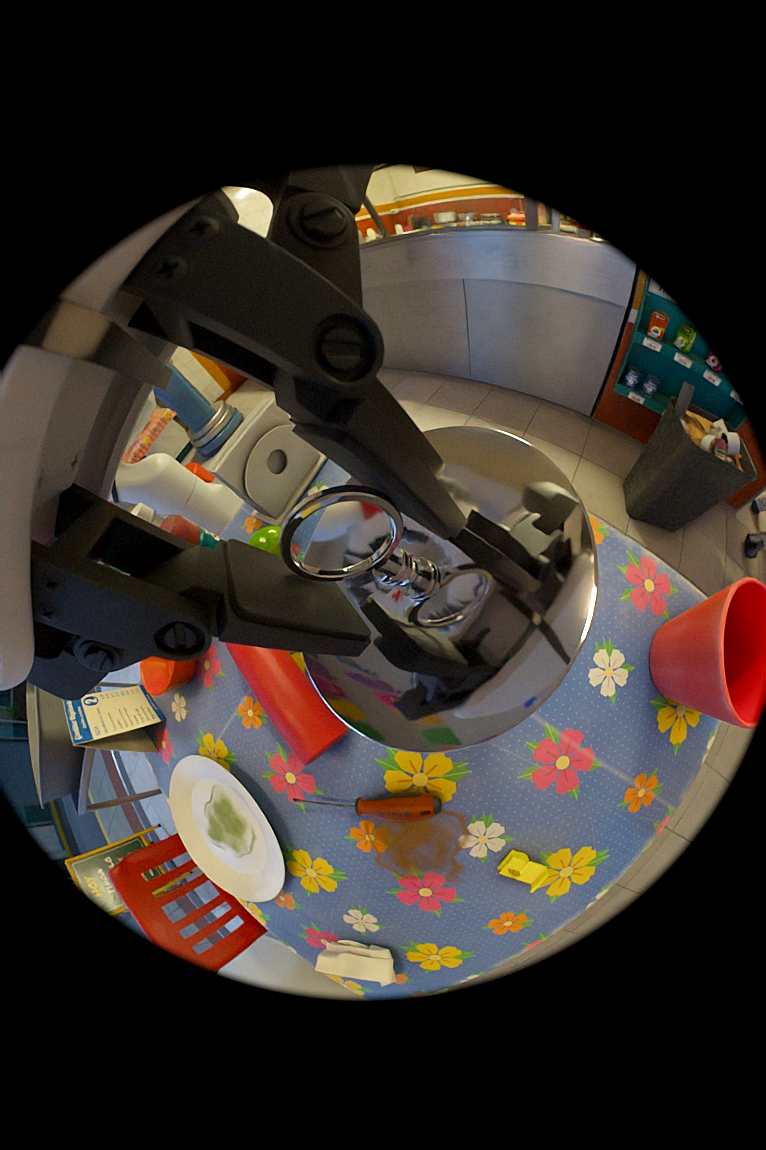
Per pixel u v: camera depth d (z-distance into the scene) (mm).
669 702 116
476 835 144
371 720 69
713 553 519
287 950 411
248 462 245
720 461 264
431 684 62
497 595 56
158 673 292
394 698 67
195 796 234
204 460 2087
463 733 50
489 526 62
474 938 90
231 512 480
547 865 108
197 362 1993
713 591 494
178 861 898
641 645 144
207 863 187
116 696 277
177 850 358
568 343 670
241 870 181
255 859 184
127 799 457
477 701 51
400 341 1268
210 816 218
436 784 173
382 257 710
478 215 1220
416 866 147
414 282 810
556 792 135
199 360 1994
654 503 591
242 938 221
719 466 278
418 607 74
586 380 765
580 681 159
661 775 96
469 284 687
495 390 1187
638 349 438
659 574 150
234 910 296
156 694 247
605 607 167
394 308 1035
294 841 187
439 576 72
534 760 153
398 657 72
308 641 50
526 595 51
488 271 566
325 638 53
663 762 100
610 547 178
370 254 711
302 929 136
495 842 136
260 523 338
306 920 141
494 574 58
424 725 58
